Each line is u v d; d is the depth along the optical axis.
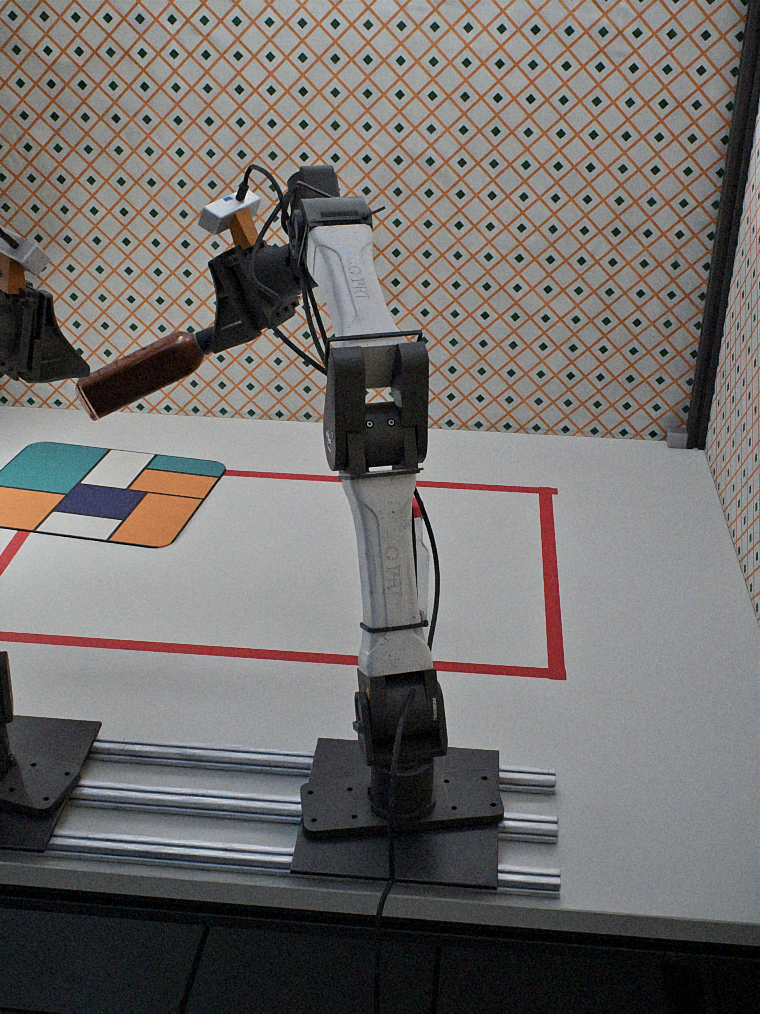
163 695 1.439
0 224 1.990
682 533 1.790
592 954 1.201
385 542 1.170
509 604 1.619
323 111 1.857
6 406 2.145
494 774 1.287
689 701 1.443
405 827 1.211
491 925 1.194
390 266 1.963
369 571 1.172
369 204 1.918
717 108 1.801
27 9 1.825
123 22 1.821
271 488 1.893
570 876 1.198
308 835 1.202
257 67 1.835
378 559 1.171
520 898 1.172
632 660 1.513
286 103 1.856
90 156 1.923
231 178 1.919
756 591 1.610
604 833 1.250
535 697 1.446
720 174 1.846
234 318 1.419
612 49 1.776
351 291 1.190
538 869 1.178
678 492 1.901
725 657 1.521
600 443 2.050
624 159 1.849
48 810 1.221
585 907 1.163
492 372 2.033
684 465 1.983
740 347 1.796
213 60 1.836
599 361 2.007
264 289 1.246
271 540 1.755
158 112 1.880
